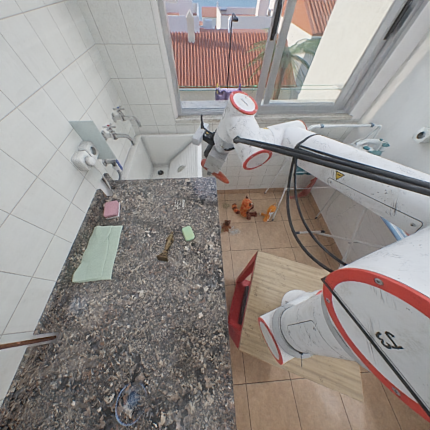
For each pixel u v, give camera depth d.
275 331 0.402
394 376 0.131
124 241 0.732
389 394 1.107
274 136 0.386
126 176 1.033
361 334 0.149
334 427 1.024
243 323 0.606
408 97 0.996
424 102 0.925
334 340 0.210
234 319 1.201
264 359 0.548
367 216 1.288
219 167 0.547
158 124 1.245
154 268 0.670
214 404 0.467
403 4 0.853
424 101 0.925
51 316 0.543
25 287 0.486
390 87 1.089
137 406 0.462
